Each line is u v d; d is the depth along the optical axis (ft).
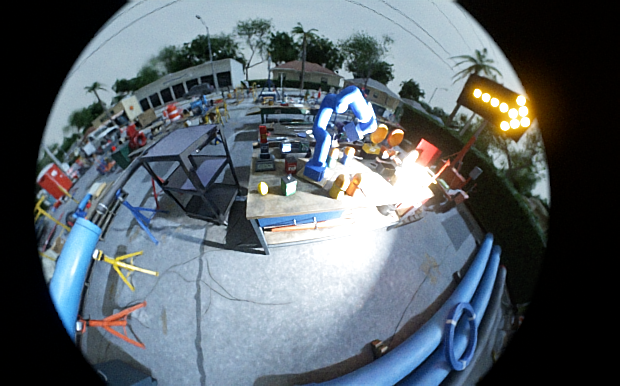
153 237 3.725
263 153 2.844
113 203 4.190
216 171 3.547
